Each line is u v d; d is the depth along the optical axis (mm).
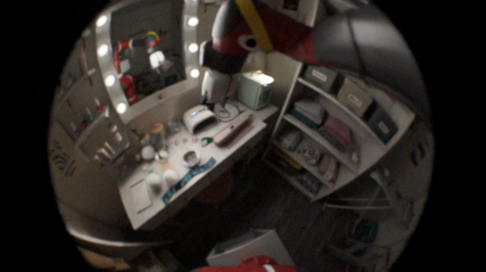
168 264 492
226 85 296
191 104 770
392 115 356
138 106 437
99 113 249
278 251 401
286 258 374
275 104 1319
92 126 211
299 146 1173
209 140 668
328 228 972
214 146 654
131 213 345
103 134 339
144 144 522
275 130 1046
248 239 768
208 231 936
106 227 401
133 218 334
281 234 968
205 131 715
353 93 448
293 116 917
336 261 639
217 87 282
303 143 1207
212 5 340
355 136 801
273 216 1093
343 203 1172
